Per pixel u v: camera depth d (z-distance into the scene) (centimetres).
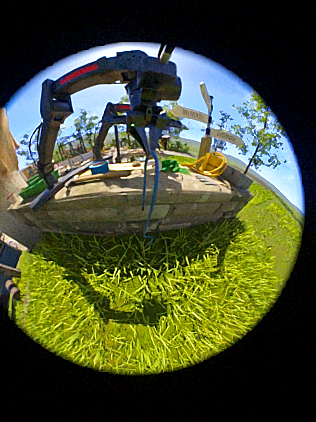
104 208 33.5
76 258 39.1
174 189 26.4
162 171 37.5
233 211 42.6
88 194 25.7
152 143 12.0
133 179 32.1
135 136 12.8
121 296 25.9
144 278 32.7
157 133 10.4
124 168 41.3
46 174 21.9
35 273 22.7
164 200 29.2
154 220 41.9
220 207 36.6
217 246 37.4
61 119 9.6
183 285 26.9
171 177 32.7
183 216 42.8
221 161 30.4
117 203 29.2
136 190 26.4
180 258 38.0
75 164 164.1
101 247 46.1
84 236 51.3
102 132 36.3
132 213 34.7
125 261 39.9
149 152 12.4
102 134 36.9
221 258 30.8
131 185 29.3
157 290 27.3
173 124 10.3
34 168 307.8
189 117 33.6
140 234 51.8
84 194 25.7
